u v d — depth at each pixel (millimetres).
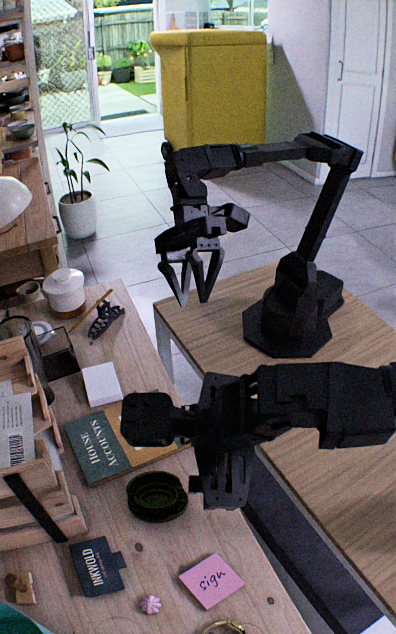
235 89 3367
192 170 621
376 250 2709
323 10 2582
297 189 3444
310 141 713
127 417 385
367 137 3440
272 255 2651
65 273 1043
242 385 377
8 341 654
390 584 512
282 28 3133
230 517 670
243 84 3379
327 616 896
